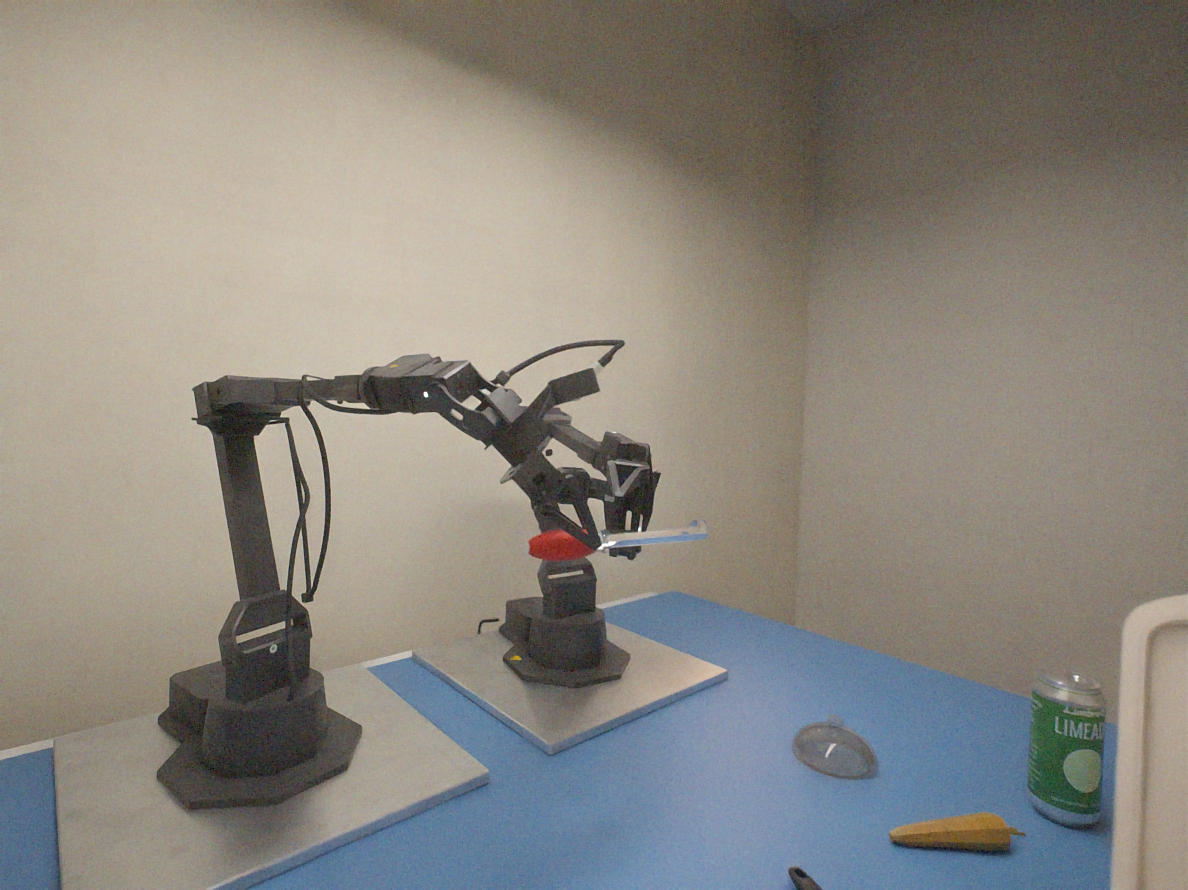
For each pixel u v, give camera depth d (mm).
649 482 806
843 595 1954
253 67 985
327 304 1072
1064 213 1535
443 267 1209
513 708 881
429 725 825
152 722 807
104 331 877
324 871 580
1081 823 675
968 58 1705
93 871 550
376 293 1126
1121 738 396
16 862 577
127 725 797
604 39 1450
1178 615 396
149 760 722
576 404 1438
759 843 640
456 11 1206
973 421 1682
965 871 611
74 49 845
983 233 1670
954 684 1055
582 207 1427
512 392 615
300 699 712
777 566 2003
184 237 934
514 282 1316
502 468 1314
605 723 852
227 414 739
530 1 1315
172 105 918
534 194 1340
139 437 908
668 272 1621
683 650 1164
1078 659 1500
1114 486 1454
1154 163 1409
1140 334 1423
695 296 1693
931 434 1762
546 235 1365
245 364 994
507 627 1184
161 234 916
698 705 943
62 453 853
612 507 823
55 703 858
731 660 1124
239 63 972
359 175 1098
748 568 1901
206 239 953
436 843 623
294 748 705
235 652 692
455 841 627
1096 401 1482
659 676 1008
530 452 606
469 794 704
